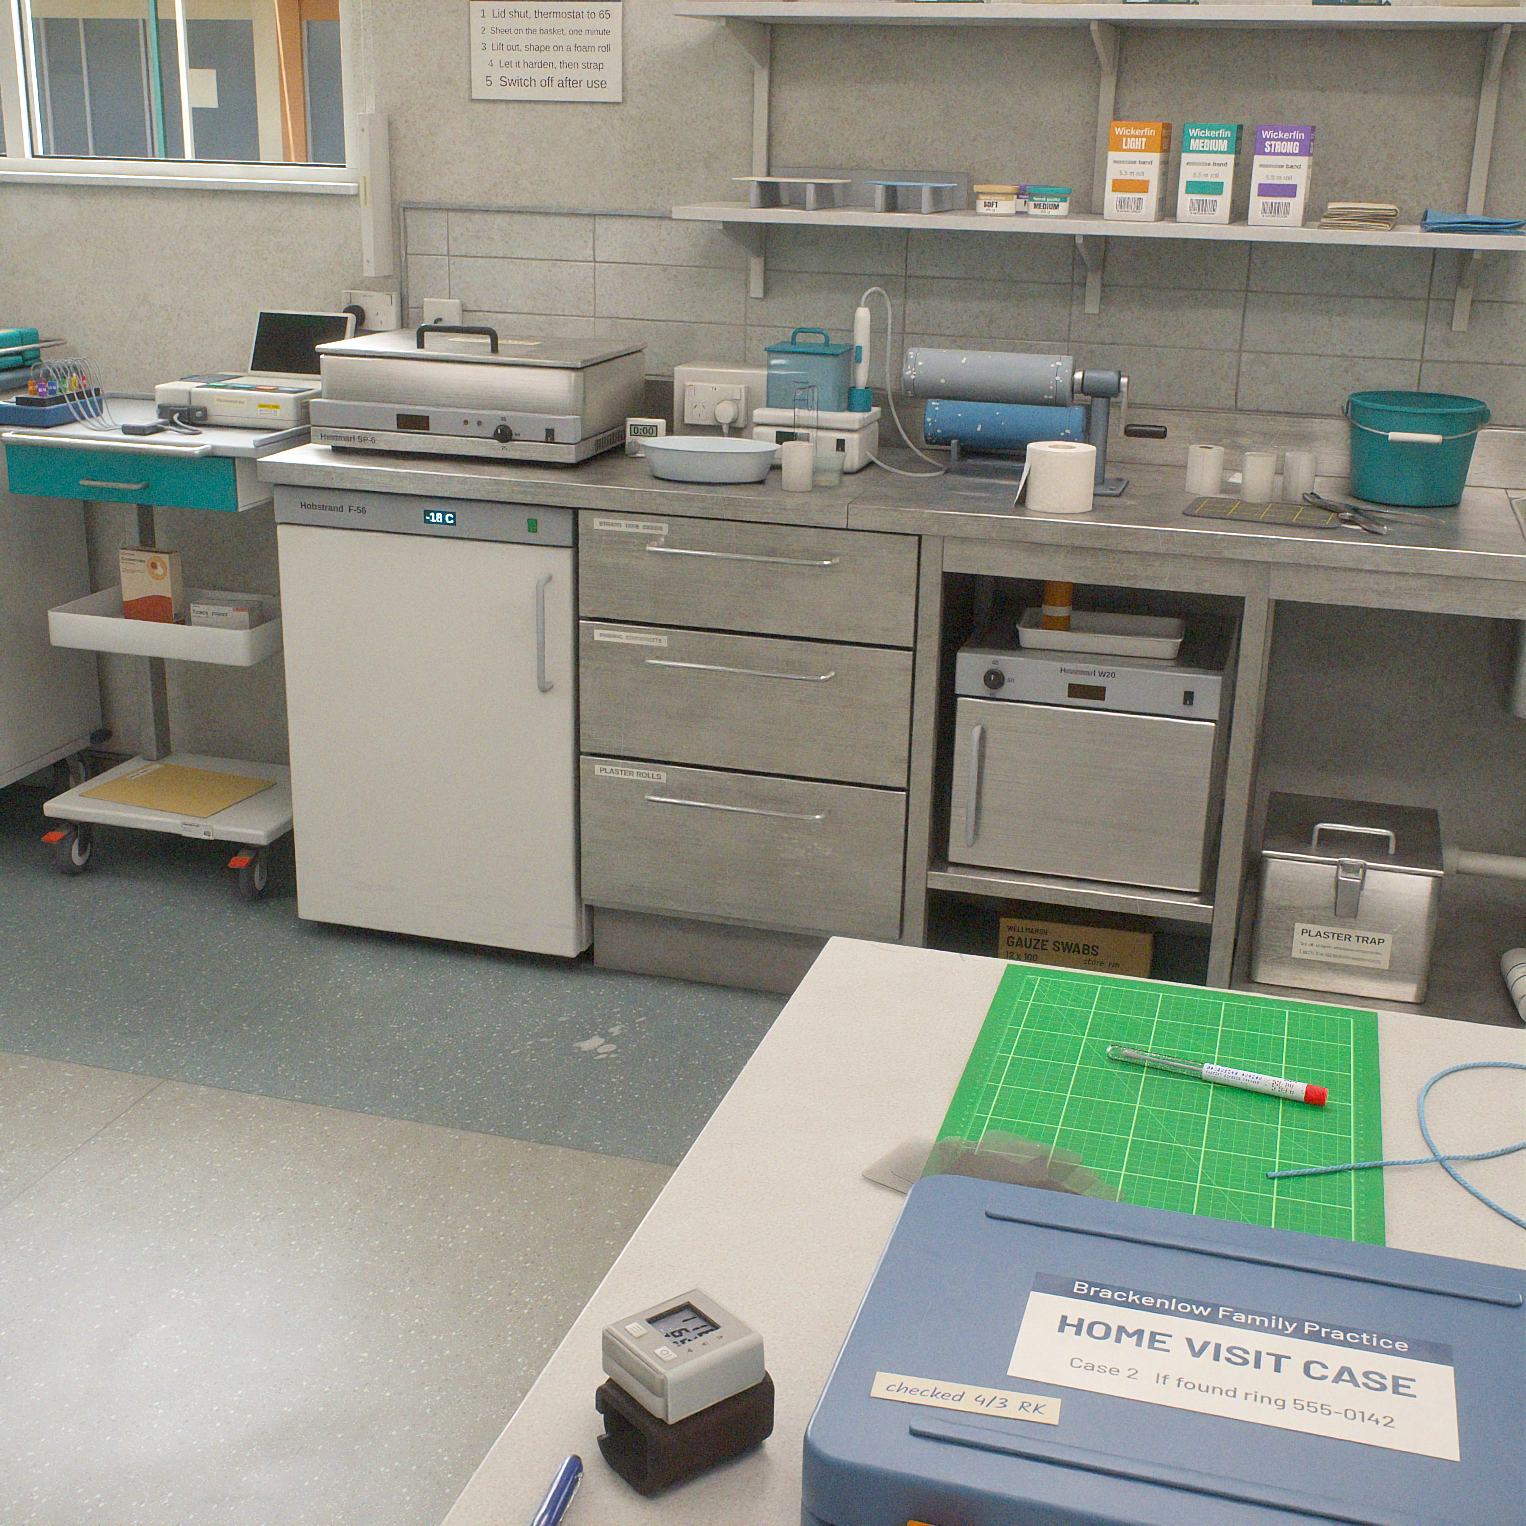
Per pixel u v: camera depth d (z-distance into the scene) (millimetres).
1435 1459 859
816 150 3544
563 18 3596
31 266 4068
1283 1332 946
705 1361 998
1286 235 3106
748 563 3187
